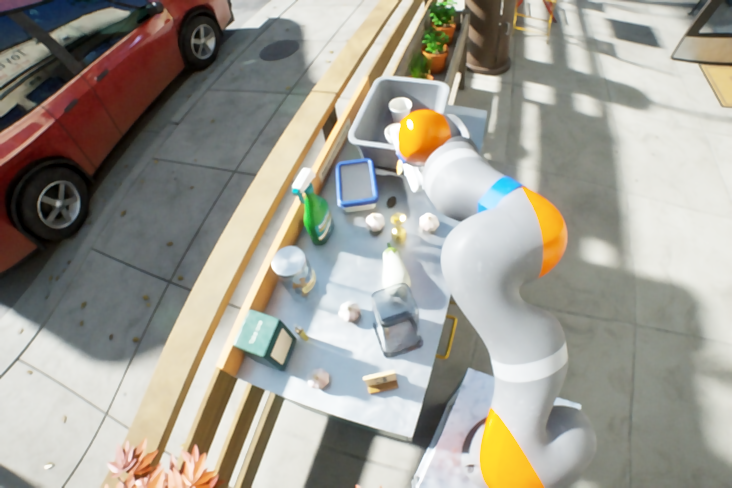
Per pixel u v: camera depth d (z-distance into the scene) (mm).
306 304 1083
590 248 2028
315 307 1075
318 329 1037
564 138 2531
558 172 2359
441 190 706
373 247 1168
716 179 2211
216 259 1084
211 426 1046
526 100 2790
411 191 1275
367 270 1126
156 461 774
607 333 1740
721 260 1864
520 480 552
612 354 1674
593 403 1556
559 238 561
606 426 1482
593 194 2237
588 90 2840
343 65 1584
